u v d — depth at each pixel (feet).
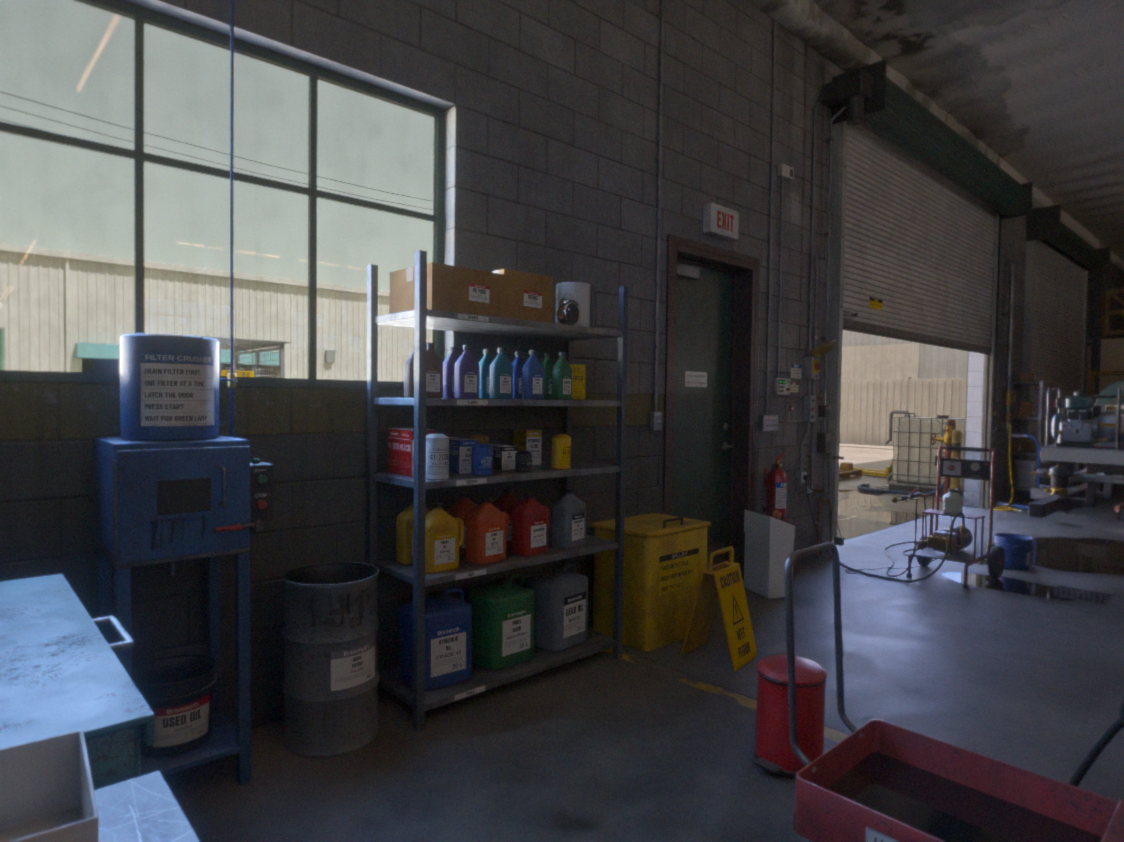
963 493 29.843
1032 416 31.522
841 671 7.619
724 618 11.388
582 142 12.865
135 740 2.984
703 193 15.446
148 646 8.275
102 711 3.021
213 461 7.409
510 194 11.761
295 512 9.446
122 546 6.857
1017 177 29.573
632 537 12.289
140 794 2.575
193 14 8.398
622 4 13.466
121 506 6.840
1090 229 38.785
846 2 17.132
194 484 7.284
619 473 11.667
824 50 18.564
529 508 10.615
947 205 25.131
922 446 33.375
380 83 10.238
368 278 9.953
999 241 29.410
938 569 16.682
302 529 9.527
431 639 9.587
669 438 14.827
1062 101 22.878
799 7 16.838
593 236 13.142
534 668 10.518
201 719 7.722
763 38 16.885
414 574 9.100
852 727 7.525
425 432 9.046
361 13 9.827
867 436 69.234
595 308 13.262
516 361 10.966
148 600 8.273
